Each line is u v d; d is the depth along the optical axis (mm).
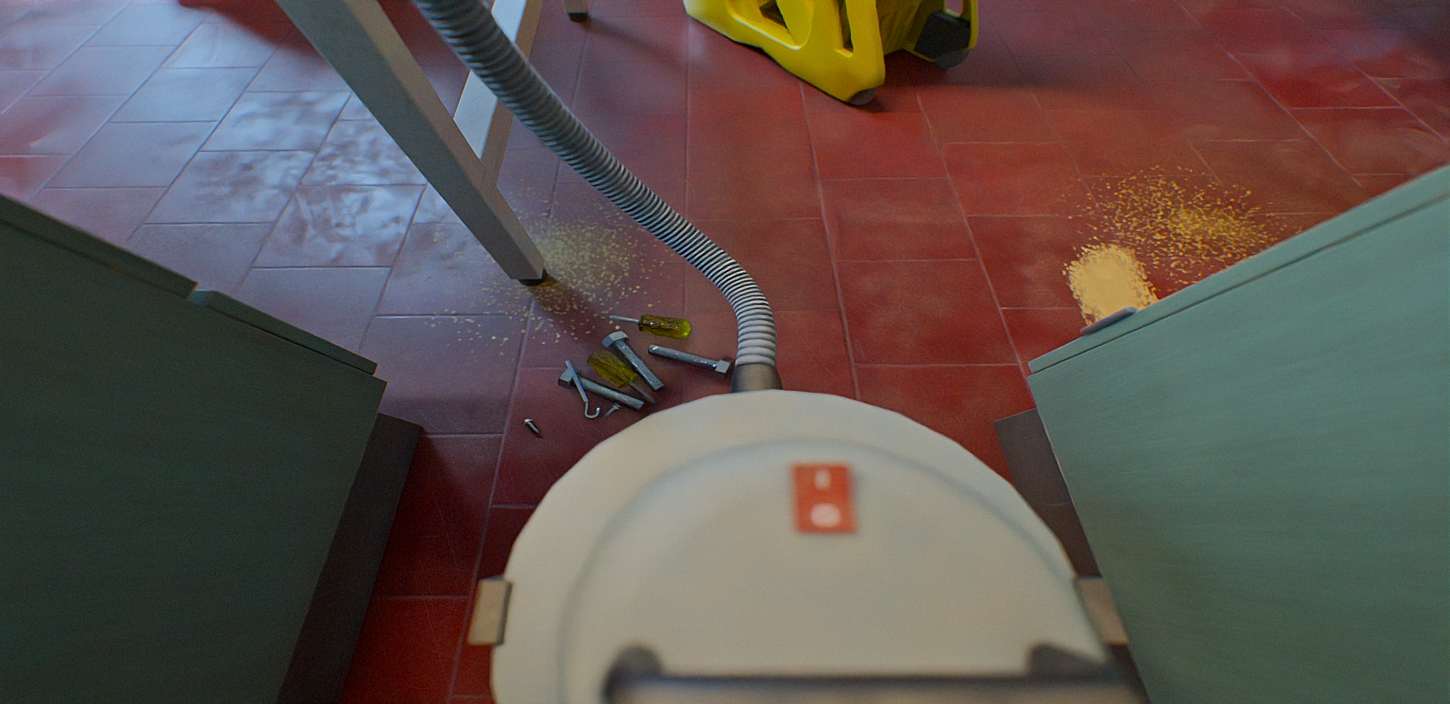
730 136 793
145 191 744
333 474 416
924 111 820
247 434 338
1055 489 444
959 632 144
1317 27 935
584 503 245
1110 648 385
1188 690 323
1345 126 787
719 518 163
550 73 889
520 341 601
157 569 282
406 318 620
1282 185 721
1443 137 770
